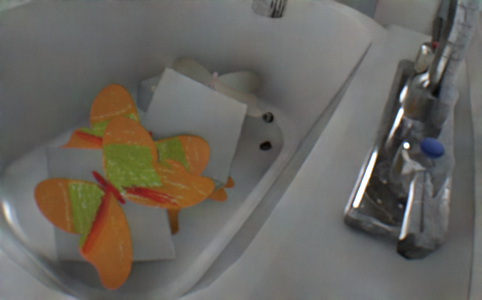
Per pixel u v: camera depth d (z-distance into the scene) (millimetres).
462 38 213
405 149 169
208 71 484
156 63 502
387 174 178
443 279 132
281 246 149
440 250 151
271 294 122
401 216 159
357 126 252
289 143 436
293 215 169
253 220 233
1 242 125
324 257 145
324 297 123
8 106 294
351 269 139
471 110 282
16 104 303
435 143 169
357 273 137
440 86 224
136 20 467
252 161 398
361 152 225
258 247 147
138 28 471
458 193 194
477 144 226
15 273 95
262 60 512
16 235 218
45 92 338
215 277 141
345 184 196
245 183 363
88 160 251
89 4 395
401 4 1025
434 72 227
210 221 306
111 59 428
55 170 235
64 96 361
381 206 165
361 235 160
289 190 186
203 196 269
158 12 503
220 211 321
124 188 250
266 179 372
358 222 160
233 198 340
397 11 1035
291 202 178
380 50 384
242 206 331
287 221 165
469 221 171
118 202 242
